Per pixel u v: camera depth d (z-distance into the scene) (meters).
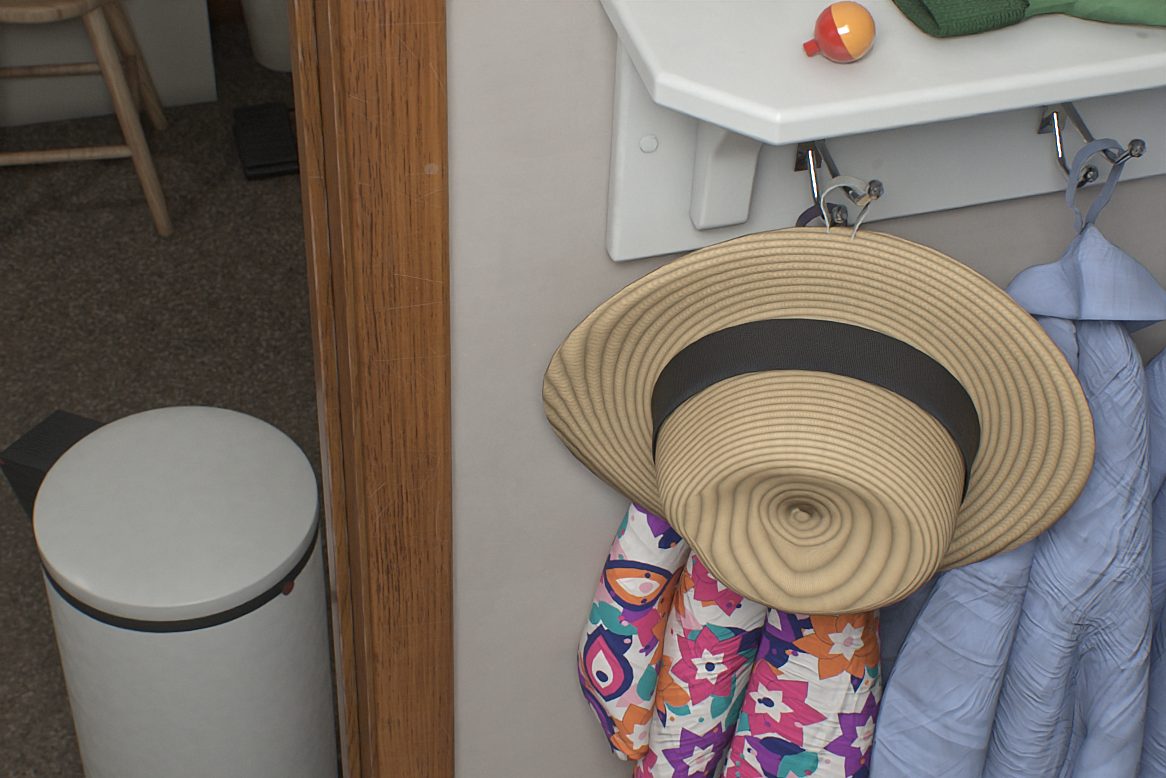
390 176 1.173
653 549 1.408
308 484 2.279
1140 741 1.479
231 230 3.542
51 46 3.649
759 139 1.054
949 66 1.076
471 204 1.221
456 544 1.420
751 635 1.447
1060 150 1.276
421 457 1.331
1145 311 1.243
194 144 3.718
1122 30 1.106
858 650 1.430
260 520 2.229
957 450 1.233
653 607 1.439
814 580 1.249
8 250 3.478
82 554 2.186
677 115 1.193
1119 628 1.405
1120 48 1.093
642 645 1.455
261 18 3.810
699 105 1.058
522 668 1.533
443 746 1.542
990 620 1.383
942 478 1.204
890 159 1.265
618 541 1.424
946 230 1.351
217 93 3.836
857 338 1.229
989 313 1.220
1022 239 1.378
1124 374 1.285
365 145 1.156
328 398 1.355
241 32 3.987
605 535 1.459
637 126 1.190
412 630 1.445
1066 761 1.492
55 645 2.860
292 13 1.165
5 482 3.084
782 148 1.234
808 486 1.204
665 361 1.281
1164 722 1.550
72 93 3.724
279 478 2.277
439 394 1.296
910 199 1.293
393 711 1.504
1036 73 1.075
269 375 3.278
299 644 2.309
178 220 3.556
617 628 1.447
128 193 3.605
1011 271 1.396
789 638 1.425
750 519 1.242
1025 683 1.433
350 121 1.144
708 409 1.222
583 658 1.490
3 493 3.067
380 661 1.464
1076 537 1.353
